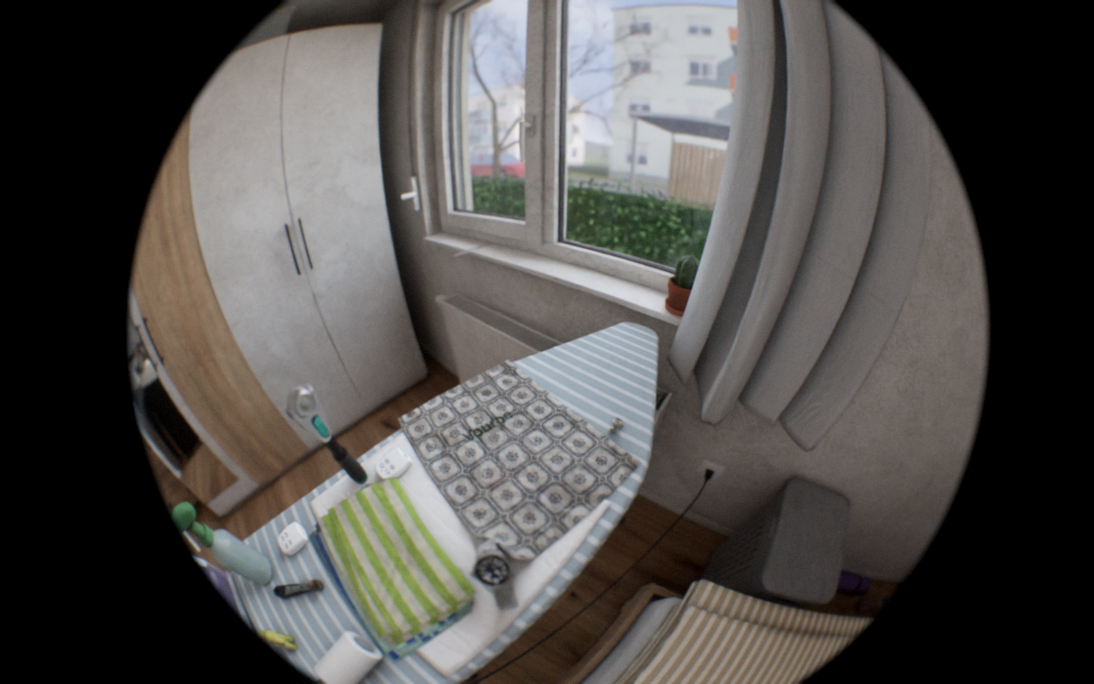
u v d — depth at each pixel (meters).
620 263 0.850
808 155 0.241
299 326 0.961
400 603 0.197
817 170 0.254
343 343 1.187
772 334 0.470
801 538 0.435
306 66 0.461
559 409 0.503
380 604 0.187
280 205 0.708
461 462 0.403
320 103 0.628
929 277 0.221
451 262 1.262
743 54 0.259
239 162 0.458
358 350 1.271
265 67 0.300
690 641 0.276
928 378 0.262
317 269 0.963
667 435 0.918
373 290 1.245
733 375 0.456
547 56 0.617
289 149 0.629
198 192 0.335
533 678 0.455
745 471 0.761
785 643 0.181
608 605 0.736
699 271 0.558
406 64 0.833
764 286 0.368
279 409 0.931
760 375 0.505
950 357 0.194
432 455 0.408
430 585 0.229
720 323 0.574
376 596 0.195
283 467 0.962
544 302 0.999
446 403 0.501
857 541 0.469
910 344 0.300
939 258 0.184
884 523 0.371
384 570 0.230
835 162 0.251
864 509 0.449
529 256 1.019
